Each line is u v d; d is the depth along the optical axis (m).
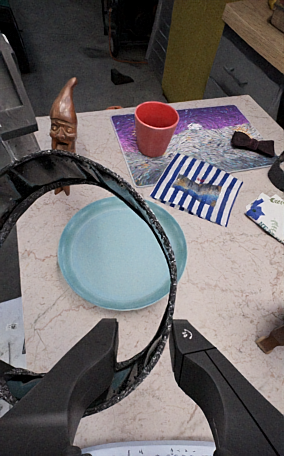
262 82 0.942
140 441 0.317
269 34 0.902
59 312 0.406
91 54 2.573
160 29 2.245
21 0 2.977
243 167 0.641
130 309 0.388
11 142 0.154
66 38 2.707
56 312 0.405
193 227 0.525
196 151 0.661
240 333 0.413
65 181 0.171
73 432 0.100
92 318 0.405
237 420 0.086
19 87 0.112
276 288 0.464
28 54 2.432
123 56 2.616
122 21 2.336
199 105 0.794
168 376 0.369
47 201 0.528
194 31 1.574
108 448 0.306
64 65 2.396
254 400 0.092
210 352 0.113
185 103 0.794
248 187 0.607
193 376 0.110
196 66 1.626
